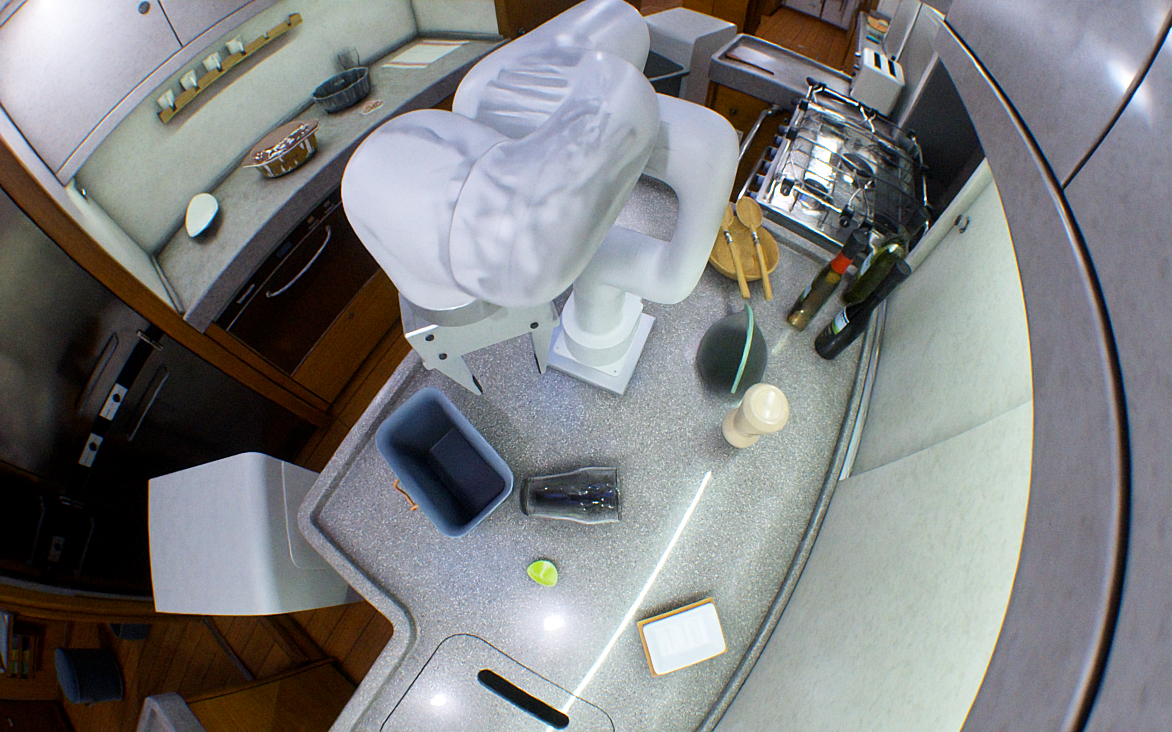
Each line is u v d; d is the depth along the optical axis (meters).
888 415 0.573
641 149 0.187
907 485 0.402
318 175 1.046
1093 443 0.062
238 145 1.125
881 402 0.620
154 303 0.704
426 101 1.258
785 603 0.531
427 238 0.150
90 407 0.570
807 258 0.848
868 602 0.348
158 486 0.669
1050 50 0.085
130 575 0.743
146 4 0.349
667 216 0.905
